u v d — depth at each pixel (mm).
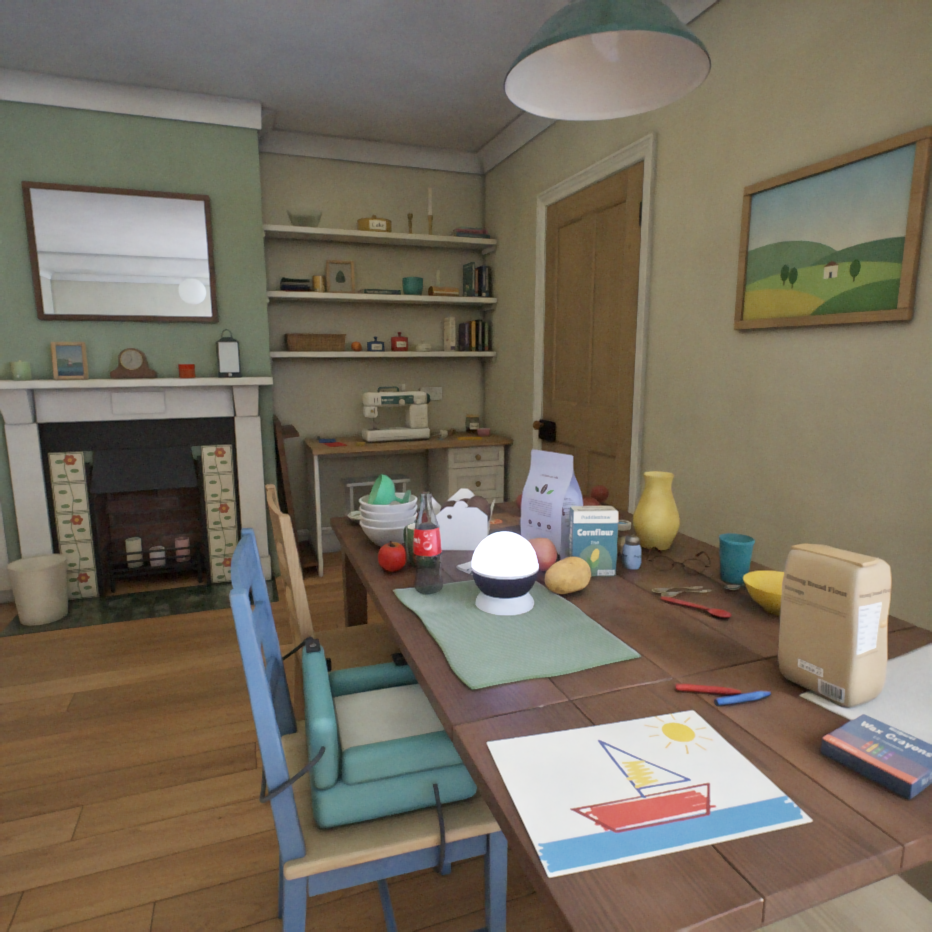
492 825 1052
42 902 1414
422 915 1378
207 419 3236
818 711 849
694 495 2262
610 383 2747
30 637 2761
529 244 3381
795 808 665
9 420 2897
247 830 1628
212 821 1660
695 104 2137
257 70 2696
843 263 1644
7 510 3018
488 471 3754
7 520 3025
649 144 2352
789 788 698
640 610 1189
